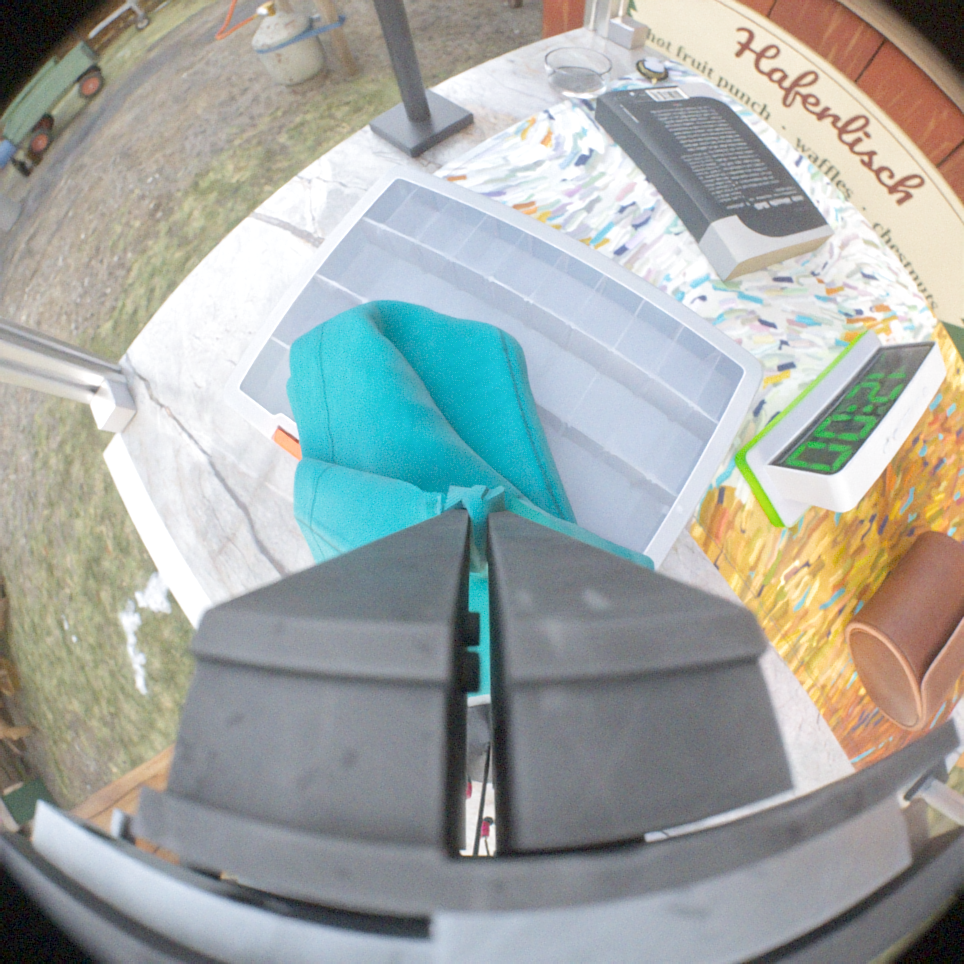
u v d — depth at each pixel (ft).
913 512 0.744
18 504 3.597
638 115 0.720
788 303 0.788
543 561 0.203
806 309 0.785
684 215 0.773
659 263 0.806
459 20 3.619
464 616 0.220
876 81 0.677
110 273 3.654
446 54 3.568
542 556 0.214
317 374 0.632
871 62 0.615
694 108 0.724
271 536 0.820
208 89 3.813
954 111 0.447
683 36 1.233
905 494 0.749
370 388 0.583
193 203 3.617
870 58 0.605
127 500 0.857
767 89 1.176
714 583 0.772
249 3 4.072
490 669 0.297
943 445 0.745
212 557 0.825
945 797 0.553
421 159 0.850
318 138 3.561
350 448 0.623
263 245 0.859
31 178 4.249
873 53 0.568
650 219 0.812
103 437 3.513
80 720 3.390
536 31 3.543
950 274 1.019
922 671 0.505
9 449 3.640
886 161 0.949
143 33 4.509
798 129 1.235
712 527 0.775
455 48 3.571
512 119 0.847
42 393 3.645
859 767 0.713
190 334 0.858
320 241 0.850
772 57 0.986
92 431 3.530
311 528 0.609
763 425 0.779
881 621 0.604
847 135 1.027
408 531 0.283
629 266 0.809
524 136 0.838
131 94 4.065
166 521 0.837
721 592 0.770
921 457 0.749
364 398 0.590
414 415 0.579
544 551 0.225
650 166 0.764
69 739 3.394
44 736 3.429
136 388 0.861
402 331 0.652
